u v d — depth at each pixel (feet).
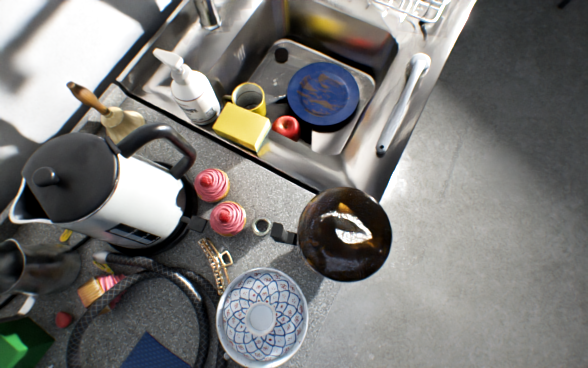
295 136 2.359
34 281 1.470
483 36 5.853
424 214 4.783
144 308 1.673
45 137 1.842
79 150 1.180
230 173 1.914
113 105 2.020
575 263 4.538
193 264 1.744
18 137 1.698
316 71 2.693
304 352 1.601
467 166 5.028
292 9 2.536
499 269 4.518
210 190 1.700
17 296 1.697
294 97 2.609
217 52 2.205
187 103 1.745
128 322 1.651
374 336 4.252
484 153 5.098
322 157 1.944
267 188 1.882
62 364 1.591
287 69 2.763
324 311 1.662
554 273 4.496
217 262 1.673
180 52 2.207
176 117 2.061
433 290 4.434
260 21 2.475
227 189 1.786
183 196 1.722
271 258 1.751
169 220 1.600
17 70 1.538
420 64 2.014
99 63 1.937
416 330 4.272
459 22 2.275
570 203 4.822
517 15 6.007
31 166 1.166
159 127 1.306
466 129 5.239
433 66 2.154
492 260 4.559
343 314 4.342
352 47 2.561
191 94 1.715
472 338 4.235
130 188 1.257
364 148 1.961
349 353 4.188
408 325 4.292
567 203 4.822
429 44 2.214
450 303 4.378
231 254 1.760
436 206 4.822
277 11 2.571
